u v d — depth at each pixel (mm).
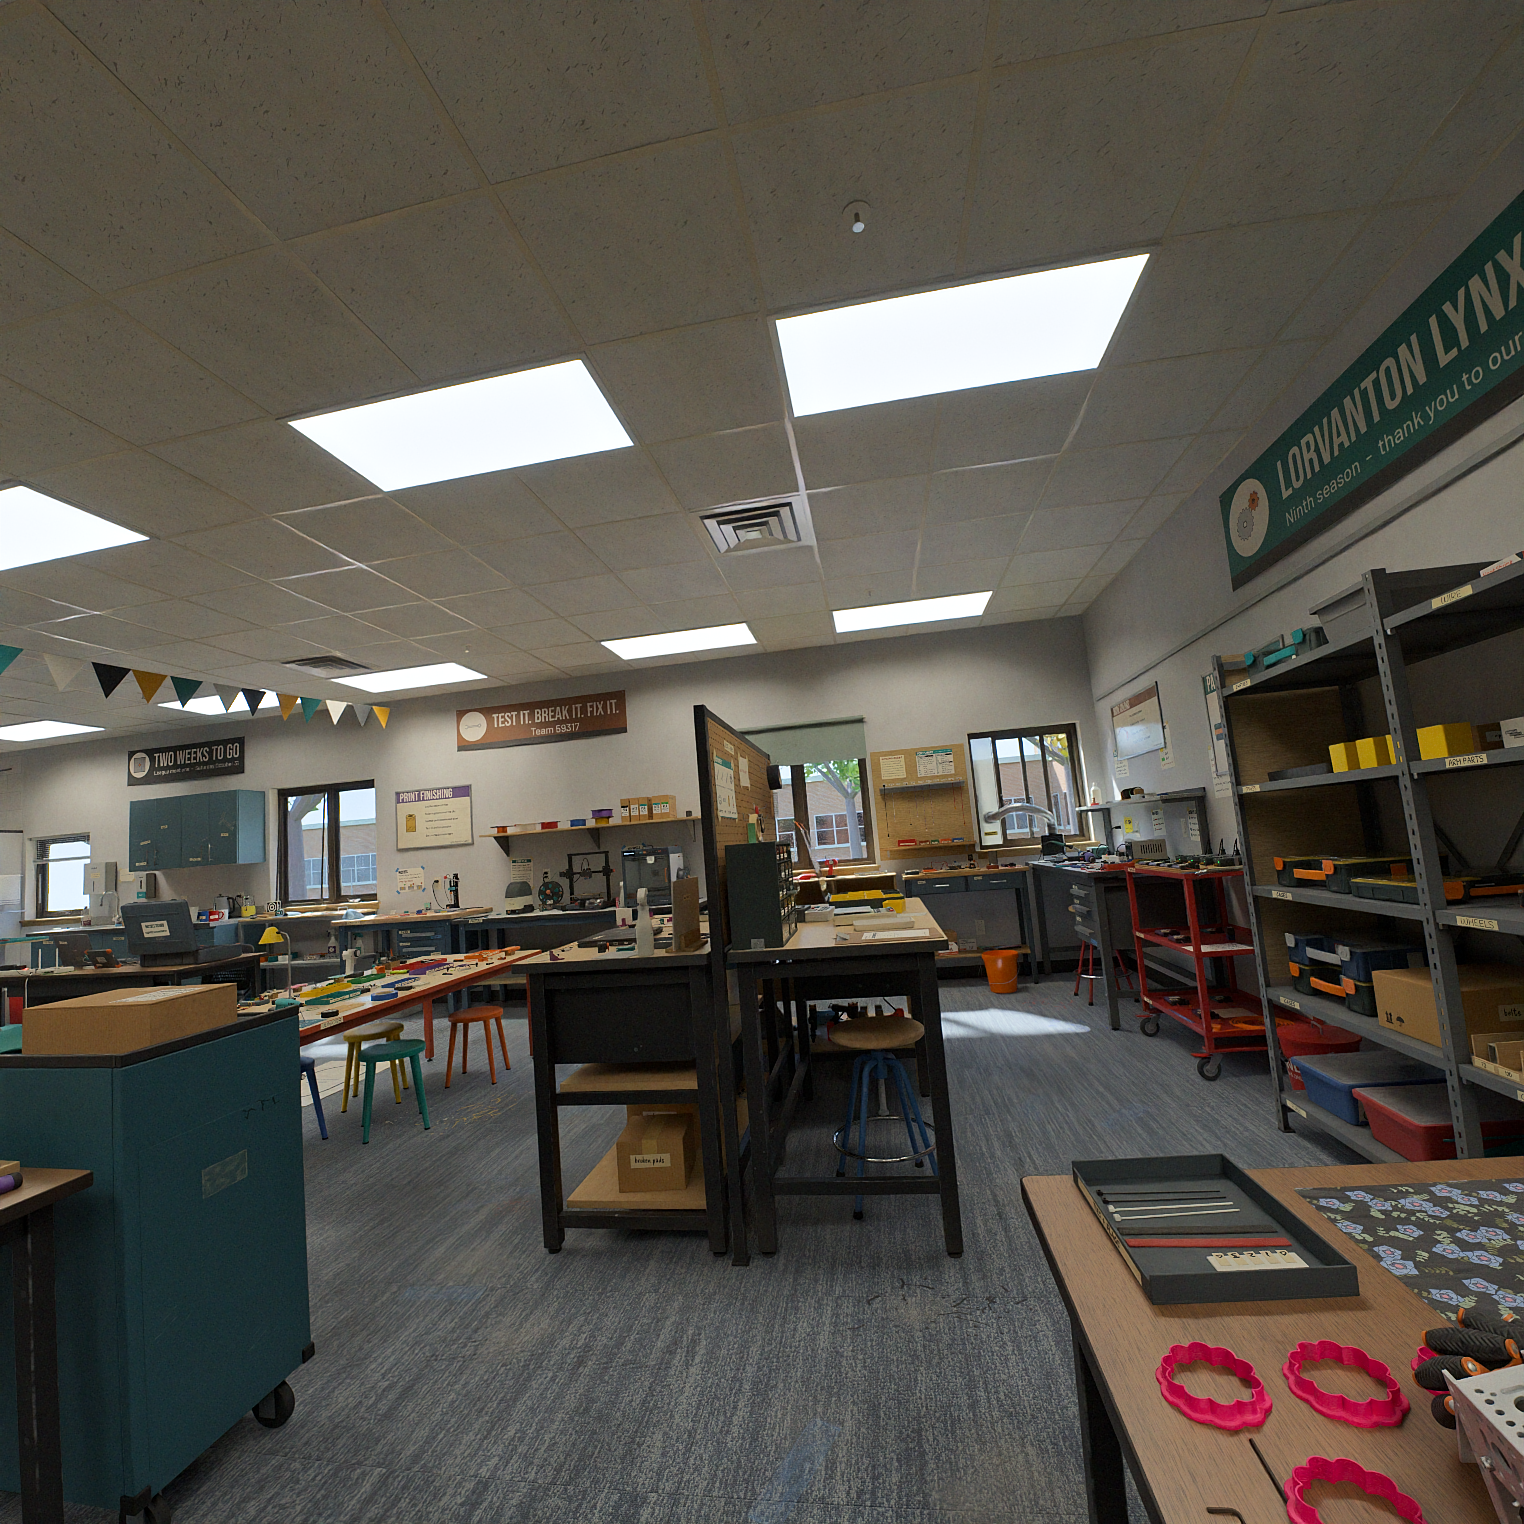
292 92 1451
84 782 7362
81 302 1918
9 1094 1275
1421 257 2090
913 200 1862
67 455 2597
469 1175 2749
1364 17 1444
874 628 5748
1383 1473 453
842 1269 1954
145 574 3657
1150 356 2583
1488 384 1914
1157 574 4296
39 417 2369
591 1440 1420
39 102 1398
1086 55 1509
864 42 1460
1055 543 4303
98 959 4391
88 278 1845
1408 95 1622
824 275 2100
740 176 1755
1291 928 2610
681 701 6341
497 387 2469
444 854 6576
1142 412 2950
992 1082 3317
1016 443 3130
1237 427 3114
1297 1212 776
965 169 1779
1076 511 3874
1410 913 1805
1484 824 2103
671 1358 1650
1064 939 5621
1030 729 5925
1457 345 1999
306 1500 1303
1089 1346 609
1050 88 1582
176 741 7209
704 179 1755
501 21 1363
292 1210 1563
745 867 2154
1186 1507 448
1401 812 2455
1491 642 2016
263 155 1578
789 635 5794
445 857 6571
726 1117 2059
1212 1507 444
